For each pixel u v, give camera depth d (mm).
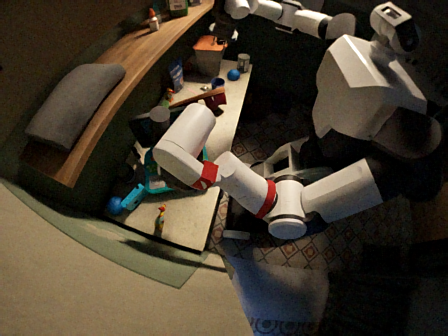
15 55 191
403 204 1427
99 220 521
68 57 332
